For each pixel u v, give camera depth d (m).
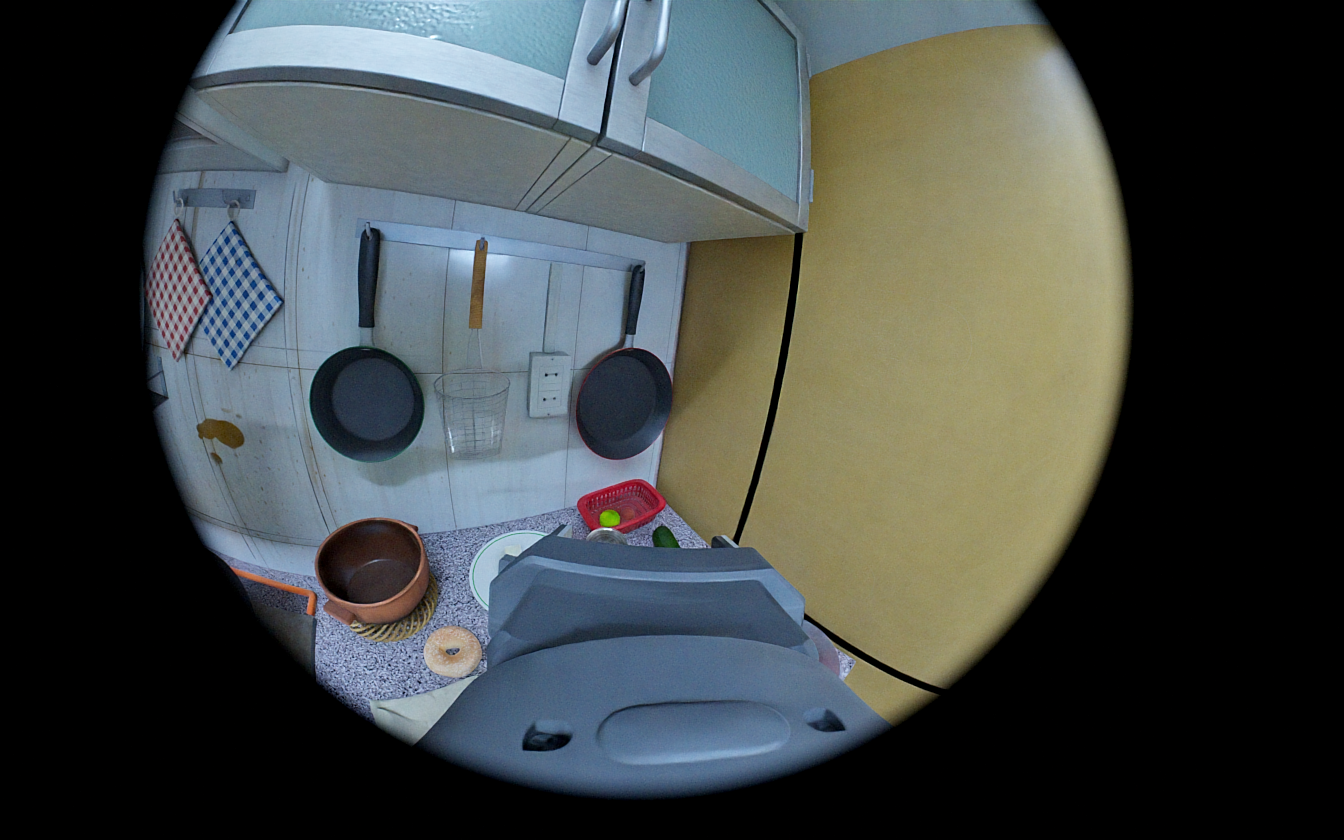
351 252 0.332
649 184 0.279
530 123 0.180
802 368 0.434
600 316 0.582
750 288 0.538
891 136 0.315
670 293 0.679
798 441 0.422
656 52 0.166
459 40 0.132
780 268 0.484
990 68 0.165
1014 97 0.149
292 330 0.285
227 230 0.192
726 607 0.058
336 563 0.224
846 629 0.255
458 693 0.141
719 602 0.061
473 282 0.397
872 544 0.281
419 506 0.407
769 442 0.468
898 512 0.266
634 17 0.189
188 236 0.142
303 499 0.279
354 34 0.092
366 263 0.318
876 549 0.274
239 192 0.203
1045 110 0.112
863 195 0.360
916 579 0.207
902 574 0.228
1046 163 0.133
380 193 0.346
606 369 0.593
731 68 0.265
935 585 0.180
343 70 0.096
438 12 0.120
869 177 0.351
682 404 0.678
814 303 0.426
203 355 0.175
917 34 0.239
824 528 0.351
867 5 0.258
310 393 0.273
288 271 0.276
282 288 0.272
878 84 0.319
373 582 0.246
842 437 0.362
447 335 0.427
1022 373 0.171
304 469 0.288
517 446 0.510
